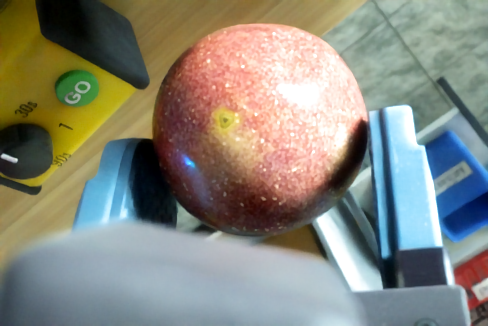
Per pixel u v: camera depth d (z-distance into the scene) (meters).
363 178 1.969
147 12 0.350
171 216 0.198
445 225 1.981
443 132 1.921
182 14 0.358
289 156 0.156
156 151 0.173
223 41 0.165
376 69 1.831
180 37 0.369
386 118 0.161
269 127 0.153
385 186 0.149
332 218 1.980
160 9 0.351
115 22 0.326
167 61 0.379
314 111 0.158
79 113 0.313
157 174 0.191
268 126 0.153
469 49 1.896
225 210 0.165
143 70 0.314
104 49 0.296
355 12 1.645
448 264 0.132
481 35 1.866
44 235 0.462
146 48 0.367
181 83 0.162
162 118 0.166
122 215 0.164
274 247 2.066
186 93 0.160
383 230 0.142
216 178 0.158
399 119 0.160
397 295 0.125
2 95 0.291
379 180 0.150
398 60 1.832
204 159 0.157
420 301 0.123
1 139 0.301
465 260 1.719
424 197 0.144
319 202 0.169
